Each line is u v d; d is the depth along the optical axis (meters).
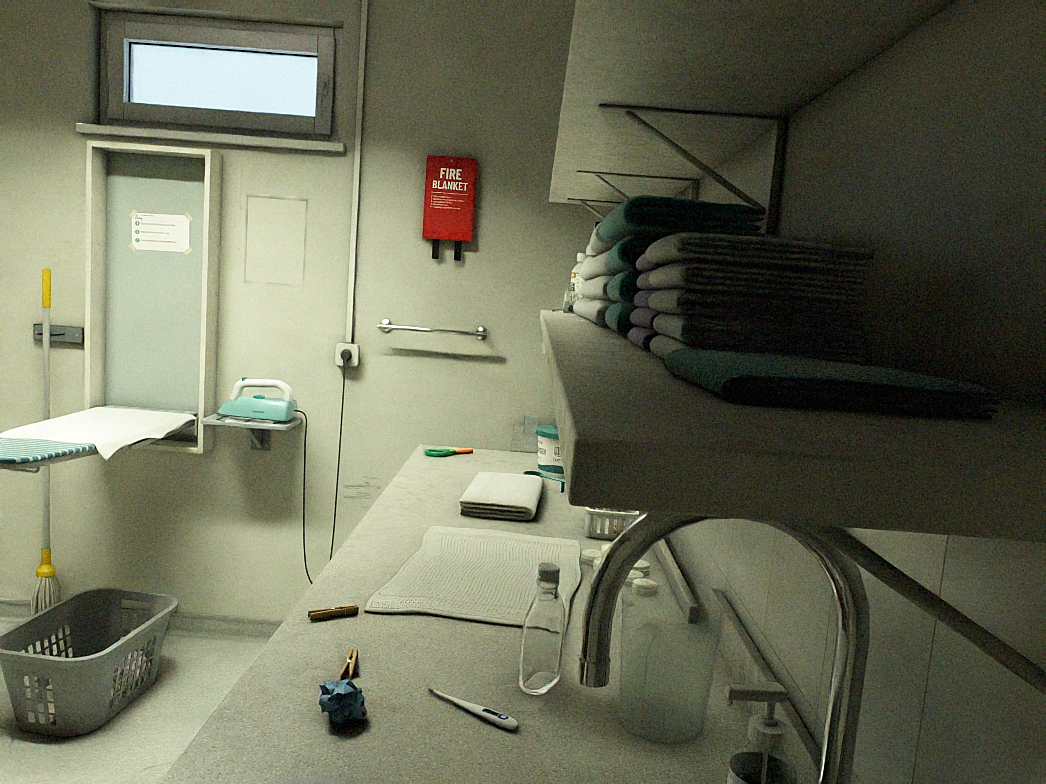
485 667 1.069
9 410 3.073
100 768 2.293
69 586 3.157
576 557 1.530
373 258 2.983
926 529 0.285
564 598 1.317
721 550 1.287
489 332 3.011
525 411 3.046
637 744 0.912
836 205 0.930
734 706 1.015
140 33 2.946
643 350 0.802
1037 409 0.508
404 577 1.358
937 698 0.610
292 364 3.036
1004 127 0.599
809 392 0.422
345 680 0.929
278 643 1.092
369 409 3.053
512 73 2.894
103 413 2.837
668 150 1.456
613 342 0.906
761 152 1.274
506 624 1.205
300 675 1.010
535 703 0.985
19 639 2.526
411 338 3.017
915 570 0.659
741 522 1.184
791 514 0.285
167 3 2.881
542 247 2.969
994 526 0.285
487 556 1.501
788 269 0.607
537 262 2.976
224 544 3.127
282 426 2.868
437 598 1.281
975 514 0.284
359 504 3.100
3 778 2.218
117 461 3.092
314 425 3.064
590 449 0.283
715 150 1.422
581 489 0.285
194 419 3.019
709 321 0.599
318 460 3.081
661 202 0.948
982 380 0.603
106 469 3.097
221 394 3.054
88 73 2.919
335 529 3.113
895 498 0.284
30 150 2.952
